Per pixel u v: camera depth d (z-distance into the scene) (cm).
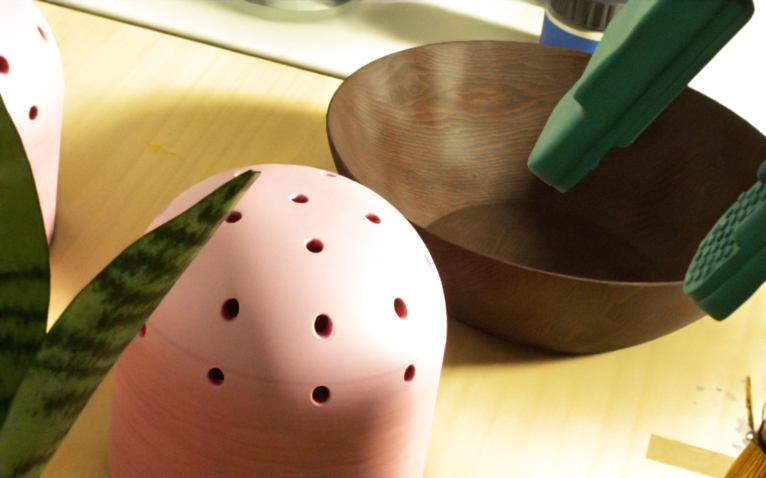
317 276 58.6
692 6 42.4
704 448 70.1
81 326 42.5
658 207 81.3
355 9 96.6
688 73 43.6
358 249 59.6
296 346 58.1
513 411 70.3
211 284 58.6
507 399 70.8
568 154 46.0
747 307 78.5
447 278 70.3
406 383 60.0
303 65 91.2
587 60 83.4
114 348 43.8
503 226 80.7
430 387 61.6
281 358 58.0
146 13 92.9
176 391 59.3
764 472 59.2
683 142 81.8
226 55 90.4
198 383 58.7
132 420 61.3
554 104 83.5
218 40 91.9
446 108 82.2
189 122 84.6
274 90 88.2
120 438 62.3
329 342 58.3
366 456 60.2
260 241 59.1
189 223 42.2
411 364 60.0
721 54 98.4
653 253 80.4
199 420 59.2
